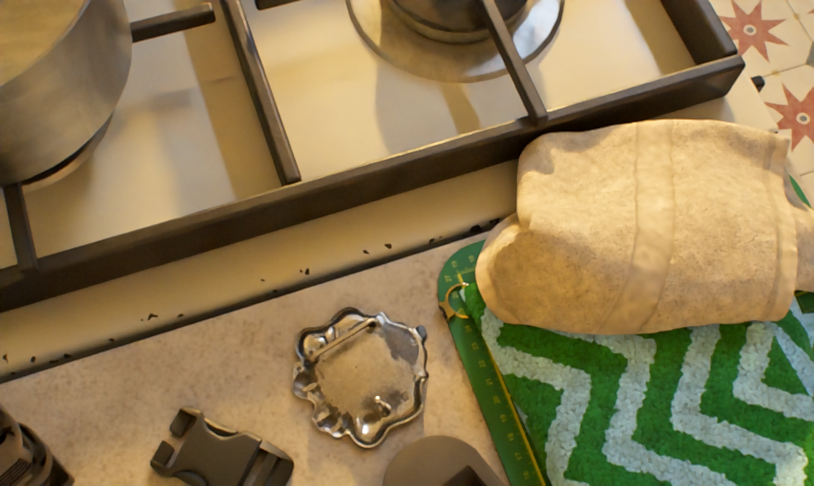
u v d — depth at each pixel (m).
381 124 0.543
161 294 0.494
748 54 1.670
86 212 0.511
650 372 0.446
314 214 0.508
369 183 0.497
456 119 0.547
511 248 0.445
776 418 0.437
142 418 0.454
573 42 0.574
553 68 0.565
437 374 0.471
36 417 0.452
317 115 0.544
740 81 0.568
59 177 0.518
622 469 0.424
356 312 0.481
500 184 0.531
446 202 0.524
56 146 0.459
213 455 0.439
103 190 0.517
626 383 0.443
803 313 0.492
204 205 0.516
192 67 0.553
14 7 0.509
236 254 0.505
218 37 0.563
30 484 0.386
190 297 0.494
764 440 0.433
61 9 0.510
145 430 0.452
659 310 0.437
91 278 0.483
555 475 0.432
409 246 0.514
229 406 0.459
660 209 0.460
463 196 0.527
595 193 0.484
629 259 0.436
